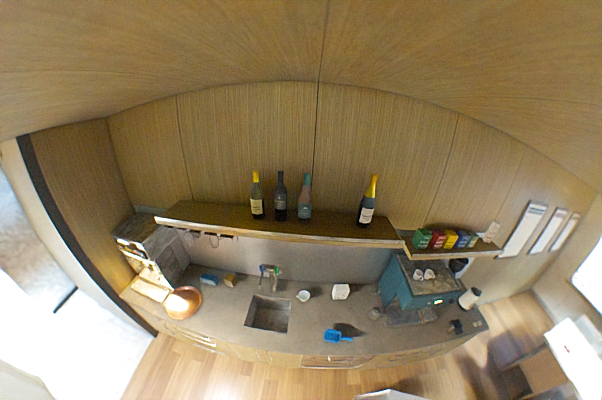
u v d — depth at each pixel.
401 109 0.773
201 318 1.085
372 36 0.241
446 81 0.357
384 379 1.228
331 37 0.276
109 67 0.223
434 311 1.058
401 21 0.165
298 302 1.307
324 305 1.284
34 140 0.347
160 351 1.305
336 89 0.771
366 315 1.184
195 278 1.417
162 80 0.480
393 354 0.987
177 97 0.826
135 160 1.063
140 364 1.085
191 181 1.116
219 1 0.142
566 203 0.731
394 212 1.089
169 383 1.028
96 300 1.433
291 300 1.339
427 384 1.058
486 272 1.358
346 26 0.222
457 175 0.897
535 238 1.043
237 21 0.207
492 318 1.491
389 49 0.281
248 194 1.127
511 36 0.075
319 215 1.085
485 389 0.734
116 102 0.579
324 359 1.055
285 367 1.422
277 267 1.132
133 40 0.168
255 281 1.473
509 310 1.478
